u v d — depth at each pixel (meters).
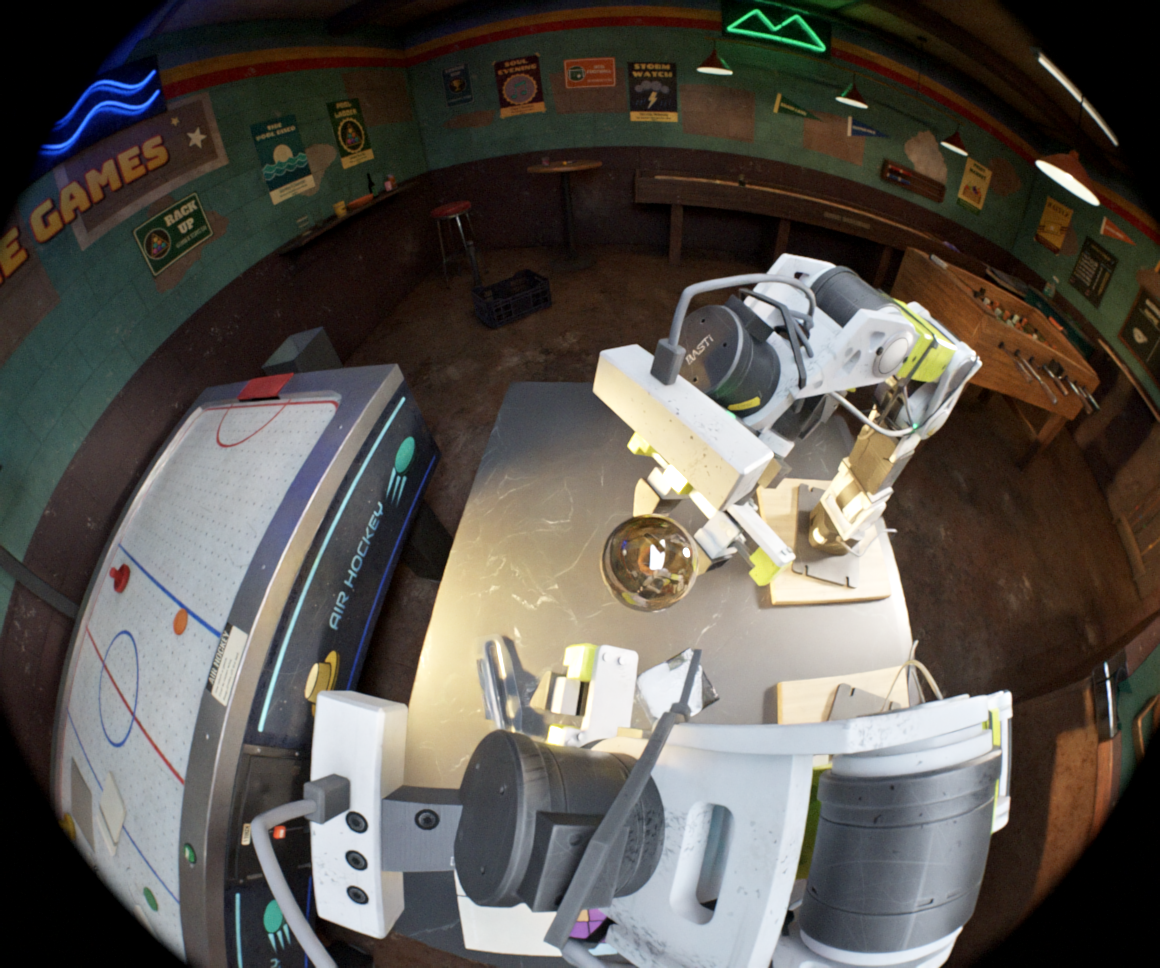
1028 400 0.964
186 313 1.048
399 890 0.063
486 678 0.466
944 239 2.193
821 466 0.654
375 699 0.101
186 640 0.422
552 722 0.431
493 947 0.206
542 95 2.204
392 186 2.268
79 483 0.556
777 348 0.196
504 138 2.570
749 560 0.250
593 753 0.093
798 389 0.178
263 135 1.046
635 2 1.367
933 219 2.138
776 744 0.060
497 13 1.495
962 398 1.782
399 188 2.279
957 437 1.566
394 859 0.063
